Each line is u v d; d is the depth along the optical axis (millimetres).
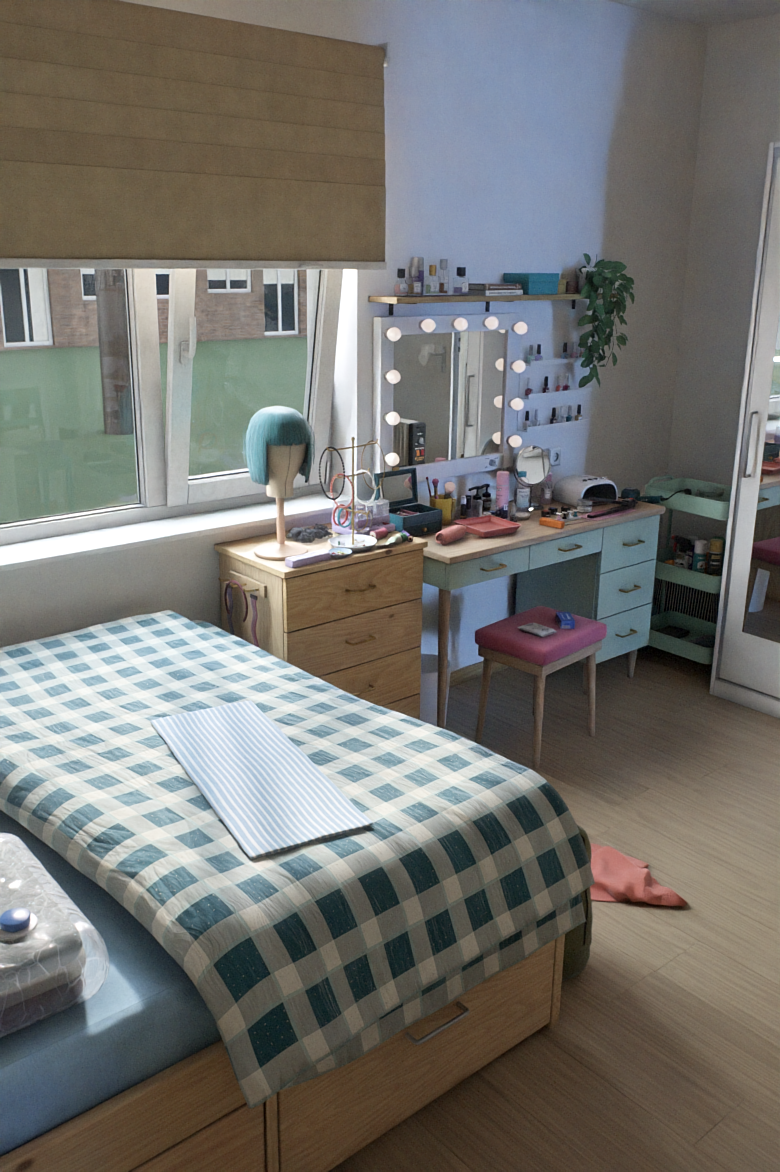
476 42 3611
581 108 4018
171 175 2888
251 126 3019
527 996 2295
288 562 3128
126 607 3229
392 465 3698
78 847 1936
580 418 4375
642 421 4736
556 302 4180
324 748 2293
